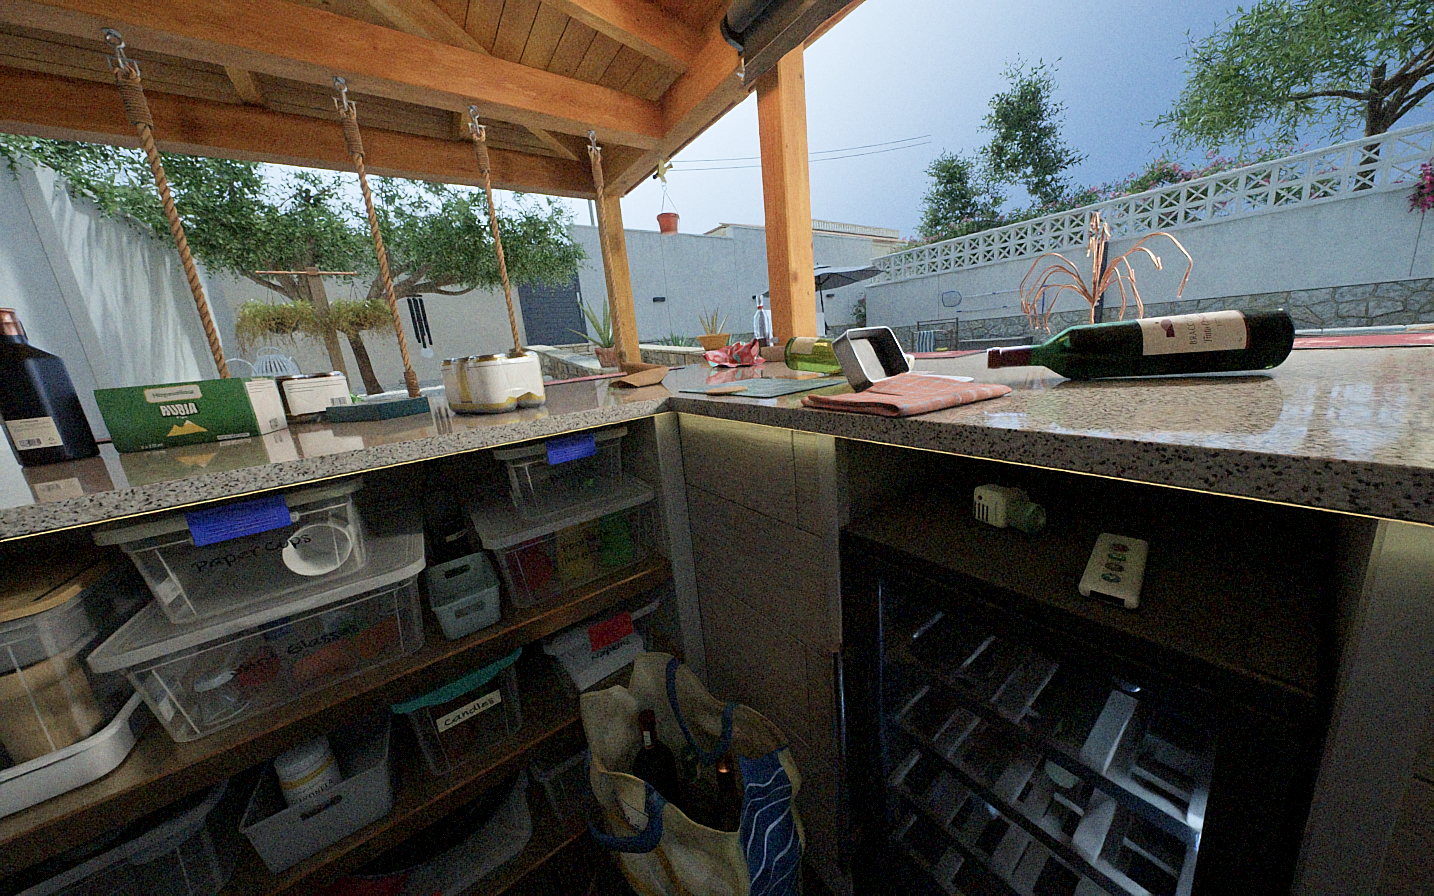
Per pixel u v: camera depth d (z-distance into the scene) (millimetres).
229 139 1924
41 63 1753
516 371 877
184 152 1926
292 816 638
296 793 706
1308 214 5865
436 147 2361
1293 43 6382
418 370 7660
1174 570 435
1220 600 386
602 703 800
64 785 527
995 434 390
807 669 733
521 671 1018
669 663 837
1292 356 634
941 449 434
